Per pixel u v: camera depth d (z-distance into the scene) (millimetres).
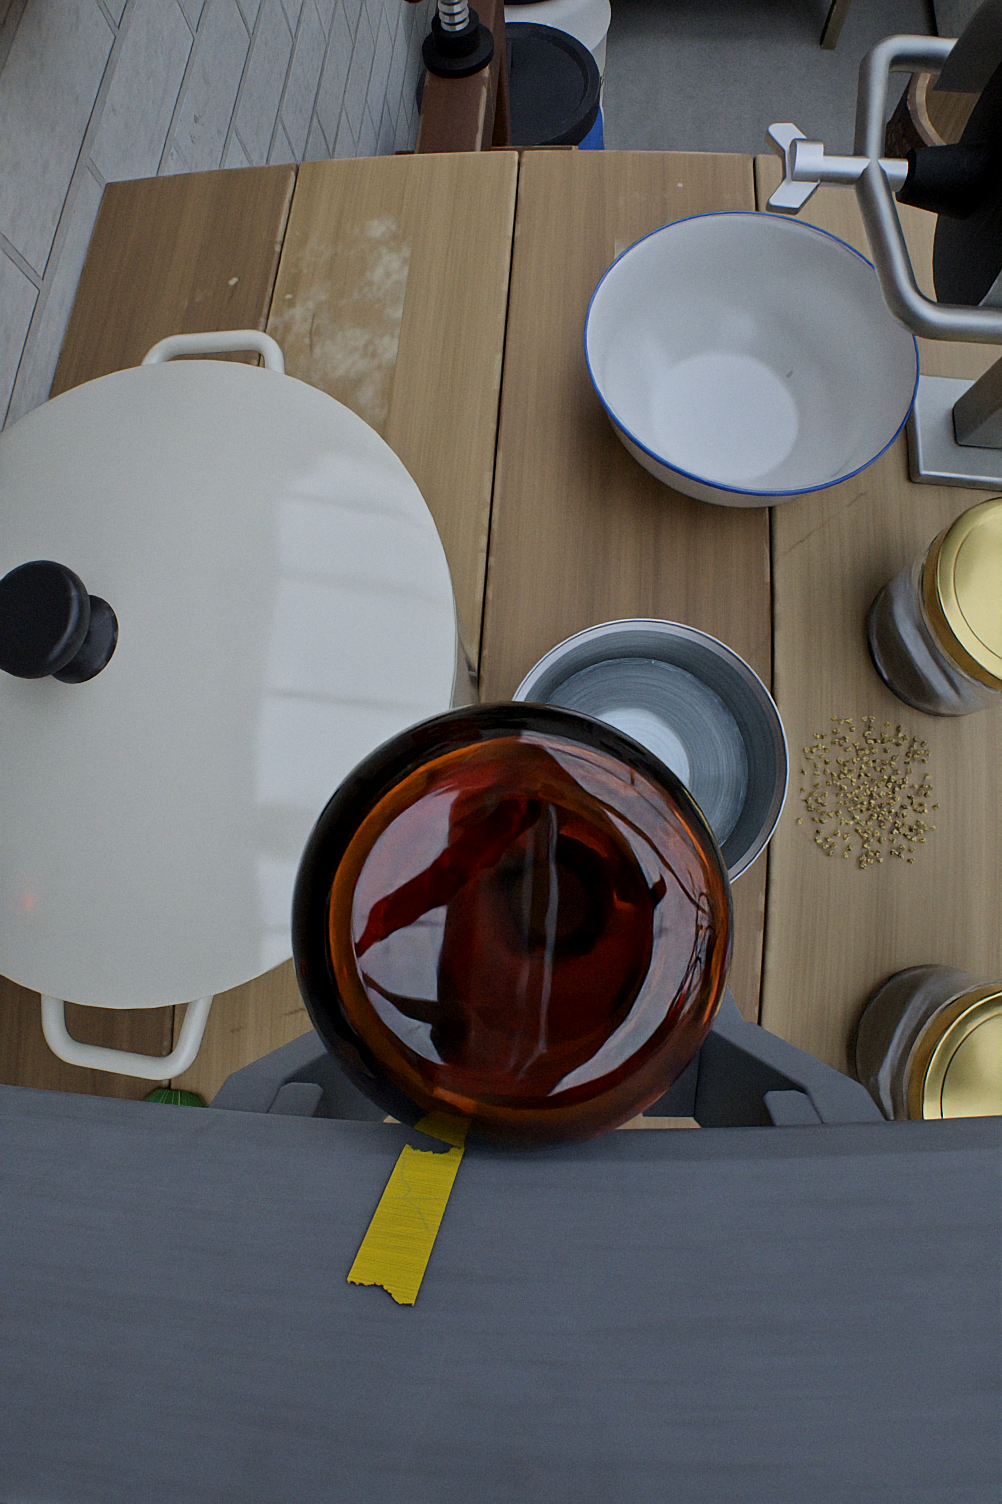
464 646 292
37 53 347
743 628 341
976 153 193
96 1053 247
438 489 364
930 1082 236
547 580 353
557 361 369
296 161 718
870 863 320
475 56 537
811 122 1357
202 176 410
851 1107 77
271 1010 337
